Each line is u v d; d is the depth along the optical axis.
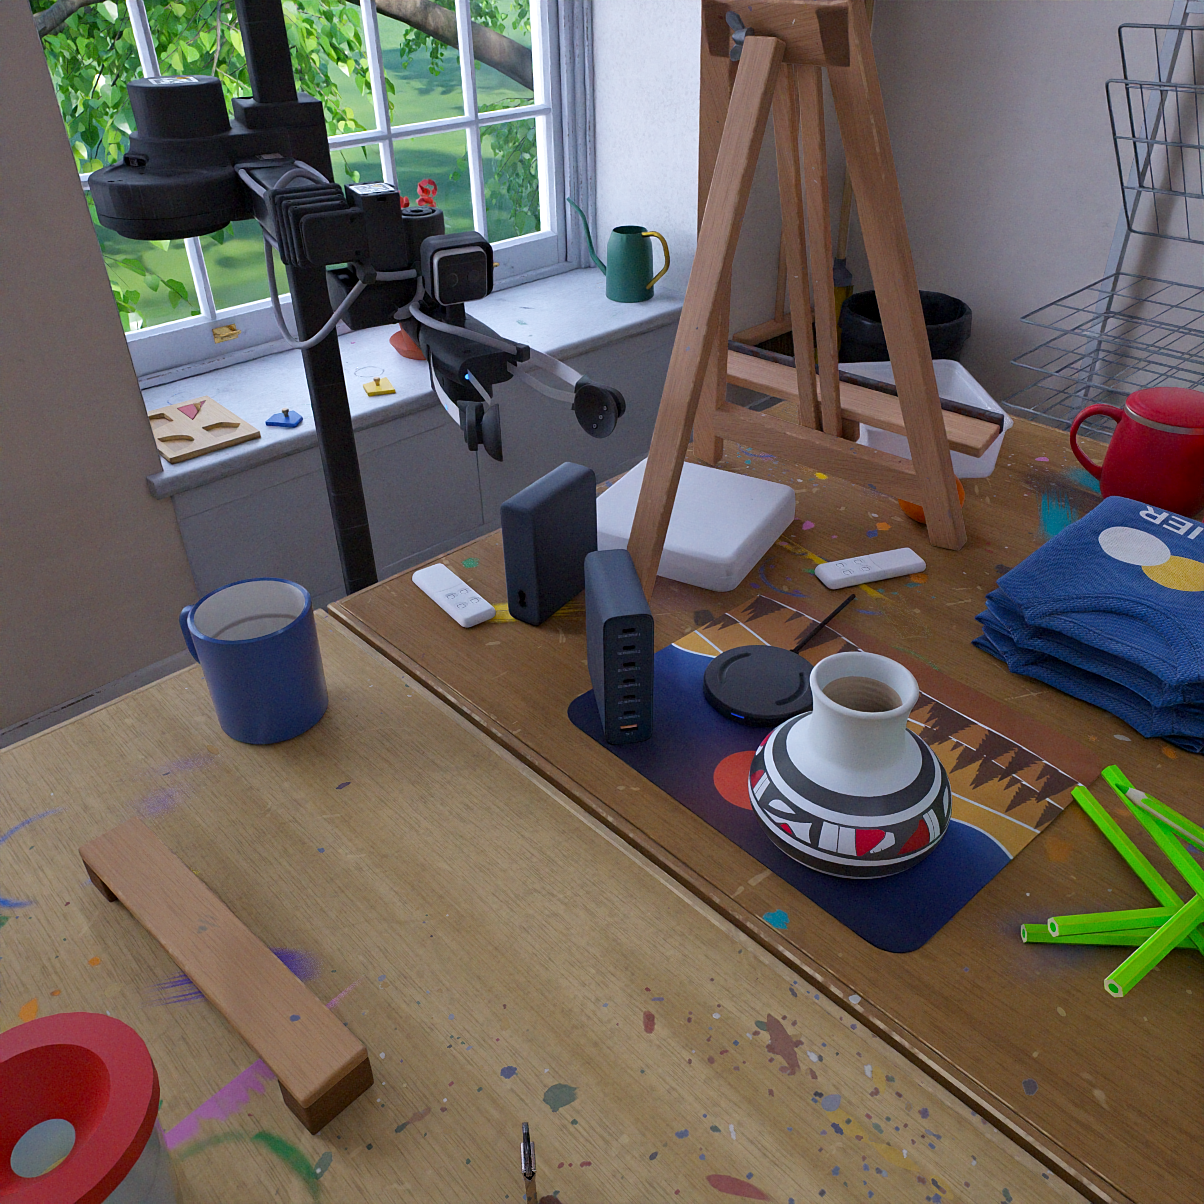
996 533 0.945
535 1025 0.536
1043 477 1.035
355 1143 0.487
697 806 0.662
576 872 0.621
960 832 0.640
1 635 1.651
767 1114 0.495
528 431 2.241
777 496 0.947
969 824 0.646
